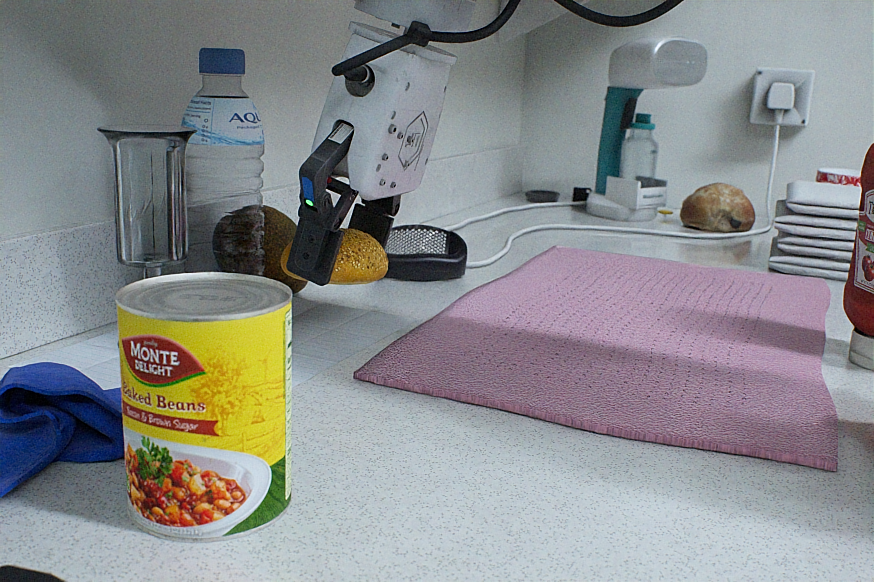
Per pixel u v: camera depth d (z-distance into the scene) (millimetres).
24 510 390
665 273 906
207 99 628
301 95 884
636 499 429
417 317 722
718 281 882
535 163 1492
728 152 1353
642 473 458
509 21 1320
